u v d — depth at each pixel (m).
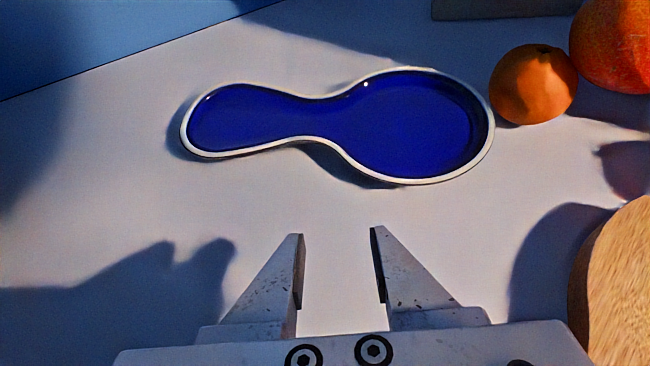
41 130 0.312
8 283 0.227
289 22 0.376
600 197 0.223
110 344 0.199
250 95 0.296
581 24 0.214
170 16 0.361
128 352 0.080
